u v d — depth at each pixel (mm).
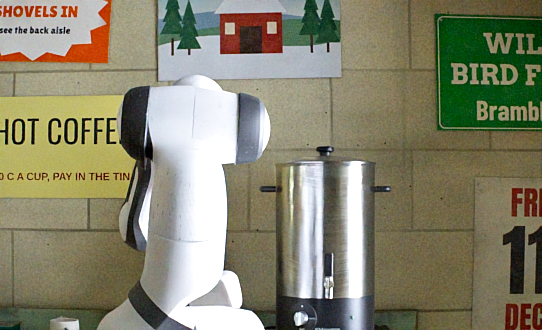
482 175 2200
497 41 2208
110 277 2188
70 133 2197
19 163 2194
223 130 1225
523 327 2183
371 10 2213
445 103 2202
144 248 1592
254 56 2205
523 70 2206
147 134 1210
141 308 1224
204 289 1221
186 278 1203
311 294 1917
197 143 1216
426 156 2201
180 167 1169
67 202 2194
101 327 1254
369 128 2203
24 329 2167
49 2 2208
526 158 2201
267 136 1264
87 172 2194
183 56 2204
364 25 2212
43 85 2204
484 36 2208
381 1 2214
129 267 2189
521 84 2204
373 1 2214
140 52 2208
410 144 2202
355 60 2209
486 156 2201
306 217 1927
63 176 2193
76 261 2189
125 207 1569
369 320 1965
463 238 2194
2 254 2189
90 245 2191
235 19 2208
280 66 2204
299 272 1931
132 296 1243
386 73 2208
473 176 2200
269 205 2195
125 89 2204
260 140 1241
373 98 2205
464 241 2194
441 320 2187
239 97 1252
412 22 2212
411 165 2200
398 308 2188
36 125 2198
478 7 2214
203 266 1206
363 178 1954
